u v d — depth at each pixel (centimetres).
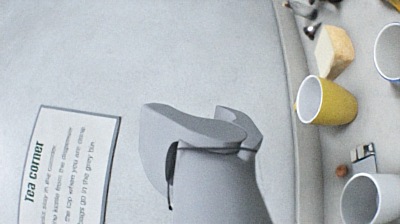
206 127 18.3
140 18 54.5
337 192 39.2
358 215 25.6
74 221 32.4
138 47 50.4
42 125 37.6
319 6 51.7
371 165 30.3
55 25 48.5
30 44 44.4
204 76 50.7
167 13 57.1
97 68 45.9
